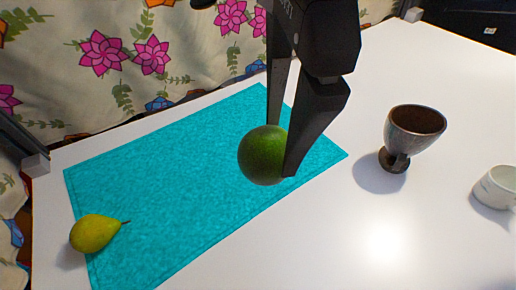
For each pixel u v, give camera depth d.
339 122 0.747
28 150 0.686
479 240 0.530
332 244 0.535
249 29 0.824
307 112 0.169
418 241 0.532
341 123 0.744
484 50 0.899
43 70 0.633
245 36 0.835
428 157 0.654
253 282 0.501
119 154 0.721
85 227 0.519
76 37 0.632
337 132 0.724
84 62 0.664
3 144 0.651
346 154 0.669
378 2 1.006
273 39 0.233
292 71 0.919
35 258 0.566
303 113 0.176
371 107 0.776
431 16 2.182
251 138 0.270
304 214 0.577
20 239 0.587
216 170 0.664
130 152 0.723
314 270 0.507
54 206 0.639
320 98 0.153
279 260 0.522
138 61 0.720
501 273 0.496
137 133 0.773
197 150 0.711
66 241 0.582
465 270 0.499
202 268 0.523
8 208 0.620
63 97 0.686
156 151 0.719
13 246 0.569
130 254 0.549
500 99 0.758
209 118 0.790
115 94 0.752
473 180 0.609
